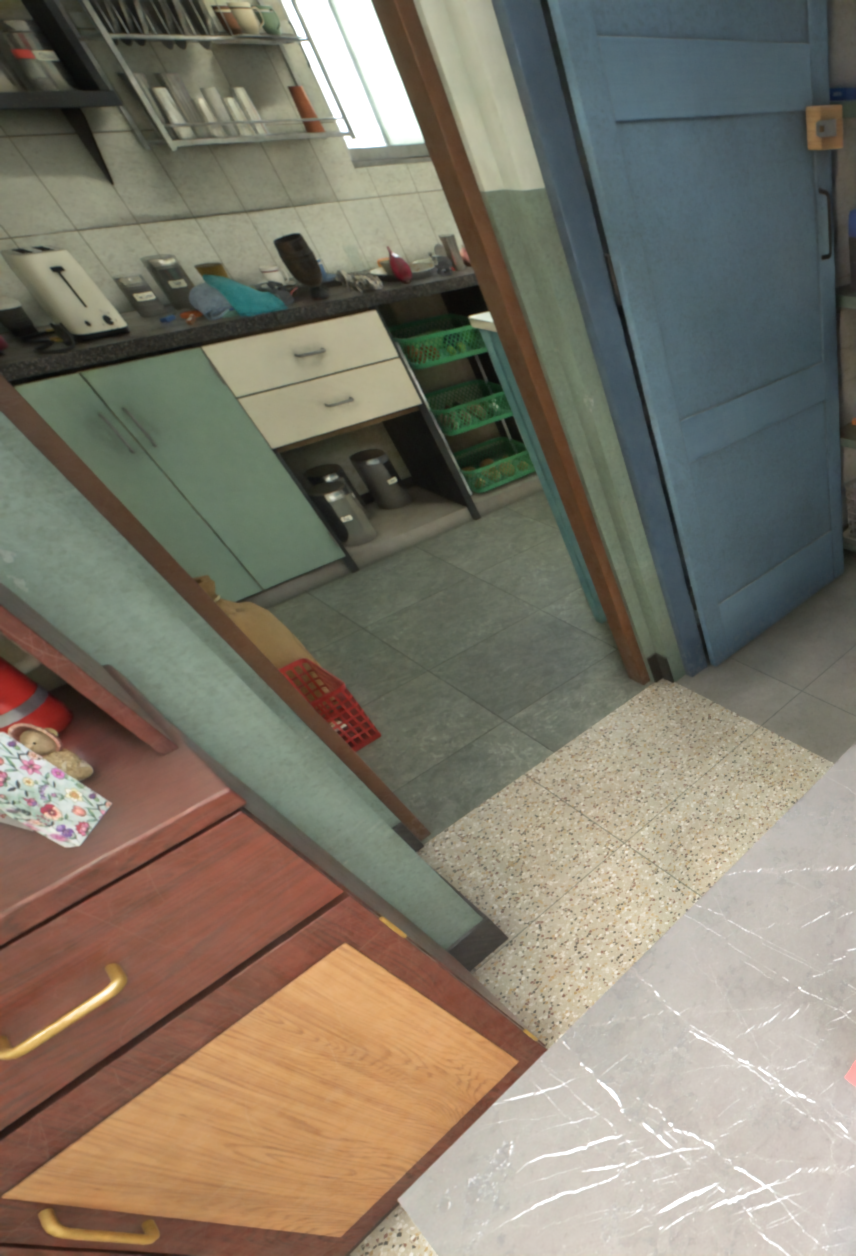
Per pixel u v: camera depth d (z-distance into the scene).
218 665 0.843
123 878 0.578
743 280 1.602
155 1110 0.685
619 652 2.078
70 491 0.948
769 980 0.534
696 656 2.127
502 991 1.413
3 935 0.525
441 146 1.143
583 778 1.851
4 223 1.936
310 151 2.378
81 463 0.955
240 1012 0.717
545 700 2.095
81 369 2.174
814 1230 0.416
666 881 1.602
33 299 2.035
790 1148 0.448
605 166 1.228
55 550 0.687
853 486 2.595
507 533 2.909
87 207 2.042
